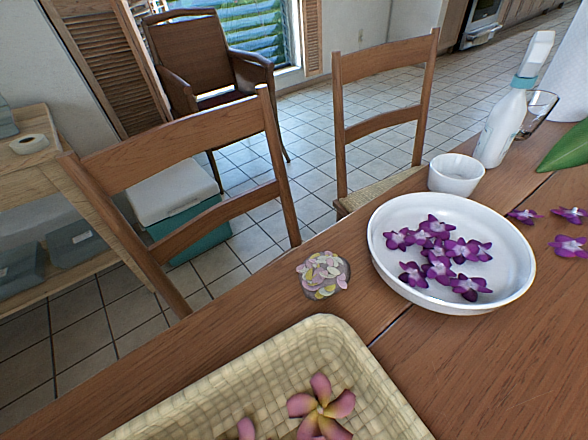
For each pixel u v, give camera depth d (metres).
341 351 0.306
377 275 0.399
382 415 0.265
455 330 0.335
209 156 1.664
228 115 0.556
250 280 0.408
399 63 0.853
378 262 0.355
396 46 0.815
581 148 0.565
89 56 1.880
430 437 0.211
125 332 1.162
